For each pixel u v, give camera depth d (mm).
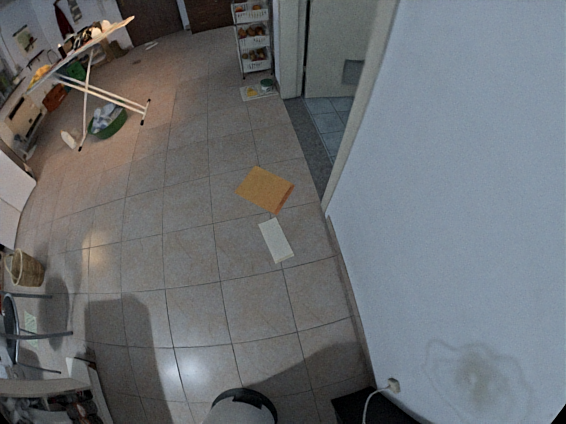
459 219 274
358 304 820
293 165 1258
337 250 987
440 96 254
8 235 889
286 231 1077
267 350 819
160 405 641
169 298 920
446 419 210
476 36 137
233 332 857
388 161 461
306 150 1309
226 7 2181
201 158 1300
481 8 101
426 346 363
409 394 402
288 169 1246
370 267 664
